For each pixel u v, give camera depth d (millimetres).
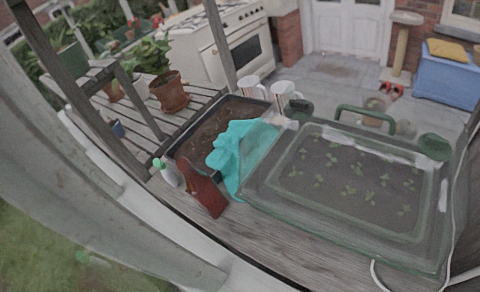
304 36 2575
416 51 2017
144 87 962
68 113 1180
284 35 2247
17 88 354
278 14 2059
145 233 275
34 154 129
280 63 2687
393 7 1799
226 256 586
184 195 576
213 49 1560
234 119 702
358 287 374
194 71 1690
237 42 1752
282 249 449
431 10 1625
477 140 475
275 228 484
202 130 690
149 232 282
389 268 387
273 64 2328
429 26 1749
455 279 328
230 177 592
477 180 421
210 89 957
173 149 643
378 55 2456
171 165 661
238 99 777
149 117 667
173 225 670
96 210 201
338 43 2616
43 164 139
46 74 901
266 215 508
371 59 2510
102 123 455
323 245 443
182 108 862
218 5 1798
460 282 329
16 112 108
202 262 422
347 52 2646
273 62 2315
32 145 126
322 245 443
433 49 1545
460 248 392
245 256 1190
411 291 347
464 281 317
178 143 654
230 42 1627
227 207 536
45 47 276
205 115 724
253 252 452
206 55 1530
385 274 381
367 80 2196
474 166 458
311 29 2610
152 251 293
